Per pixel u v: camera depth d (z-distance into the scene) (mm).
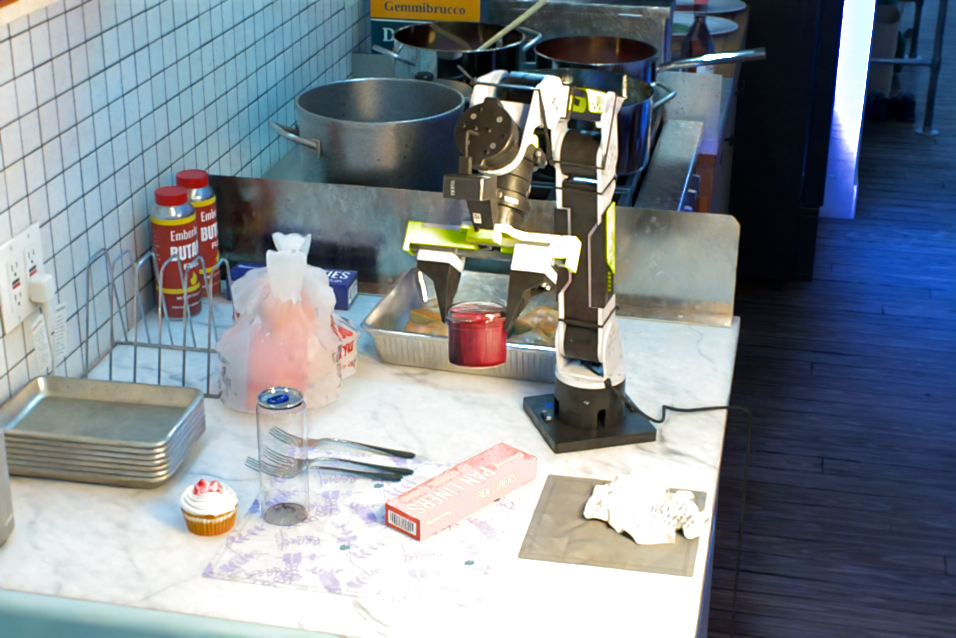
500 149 1541
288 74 2992
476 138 1553
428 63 3041
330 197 2489
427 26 3244
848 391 4278
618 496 1867
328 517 1849
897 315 4771
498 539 1806
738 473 3846
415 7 3336
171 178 2469
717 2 4504
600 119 1797
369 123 2455
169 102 2433
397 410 2113
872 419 4122
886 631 3228
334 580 1724
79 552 1776
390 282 2525
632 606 1682
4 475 1758
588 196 1876
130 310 2359
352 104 2714
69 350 2166
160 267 2358
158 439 1924
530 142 1584
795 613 3287
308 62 3107
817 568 3449
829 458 3921
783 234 4843
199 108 2559
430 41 3260
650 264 2416
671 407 2103
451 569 1746
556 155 1859
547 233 2433
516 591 1708
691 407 2127
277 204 2514
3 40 1908
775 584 3389
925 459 3919
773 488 3778
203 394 1997
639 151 2786
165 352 2282
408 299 2399
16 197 1976
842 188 5545
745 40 4563
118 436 1931
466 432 2055
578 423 2030
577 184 1874
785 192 4789
